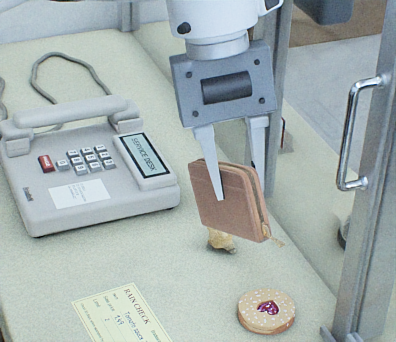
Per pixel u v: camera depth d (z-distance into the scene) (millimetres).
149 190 1196
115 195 1183
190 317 1051
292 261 1145
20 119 1239
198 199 989
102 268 1120
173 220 1209
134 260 1135
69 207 1158
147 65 1592
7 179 1249
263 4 862
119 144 1261
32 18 1668
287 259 1148
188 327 1037
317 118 2099
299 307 1072
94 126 1330
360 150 2218
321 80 2038
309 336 1032
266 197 1261
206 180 959
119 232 1183
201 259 1142
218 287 1098
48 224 1150
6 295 1072
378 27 1978
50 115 1253
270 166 1229
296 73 1997
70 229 1176
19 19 1658
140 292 1085
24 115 1246
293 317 1045
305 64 1993
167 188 1203
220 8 810
